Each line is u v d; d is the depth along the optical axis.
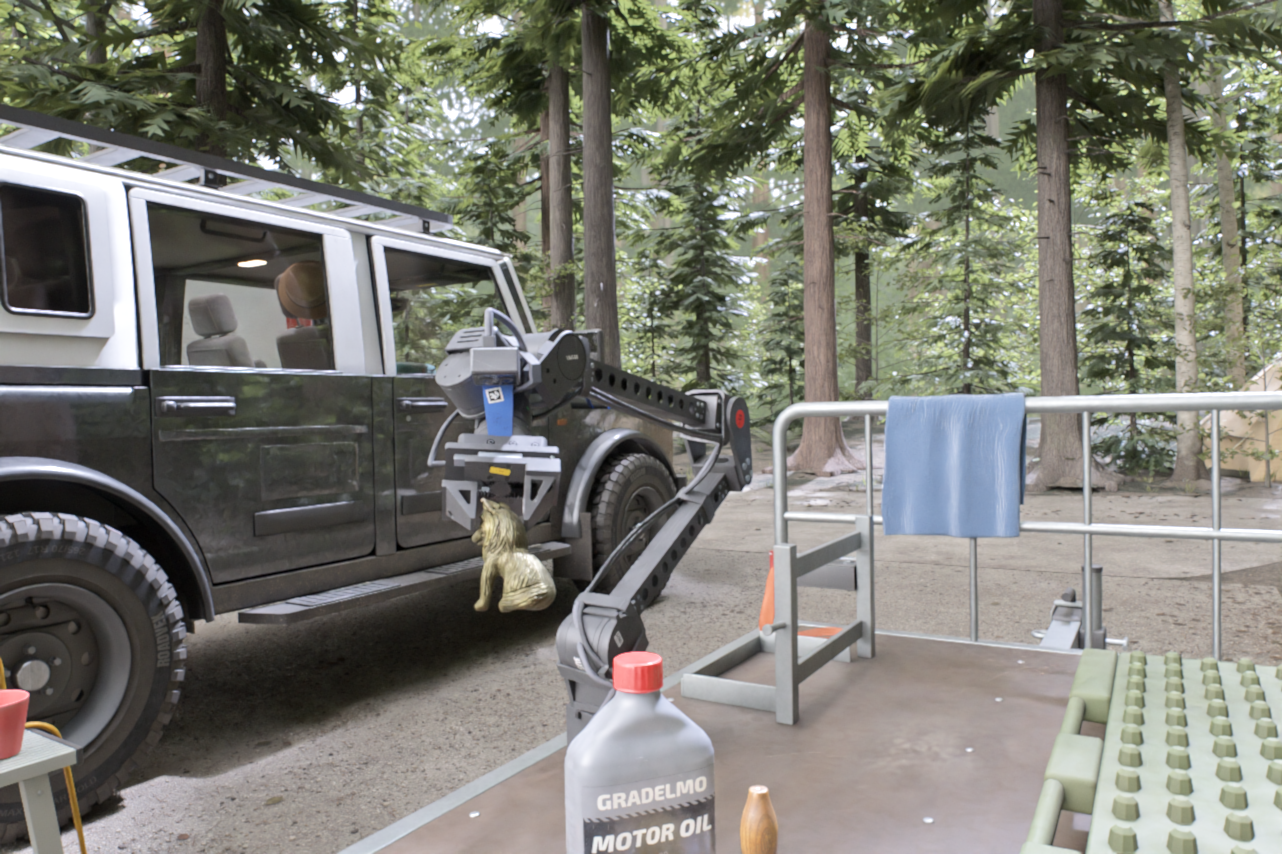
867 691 1.306
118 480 2.478
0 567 2.079
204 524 2.700
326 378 3.105
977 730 1.135
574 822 0.667
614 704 0.688
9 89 8.239
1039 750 1.062
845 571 1.488
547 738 2.822
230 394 2.783
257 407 2.866
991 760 1.037
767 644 1.534
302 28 10.285
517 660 3.730
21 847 2.111
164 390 2.596
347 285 3.271
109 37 9.359
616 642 1.001
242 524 2.813
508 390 0.824
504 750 2.726
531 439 0.847
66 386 2.382
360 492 3.230
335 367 3.198
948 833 0.861
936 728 1.147
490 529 0.789
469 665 3.667
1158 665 1.113
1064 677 1.345
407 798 2.388
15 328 2.278
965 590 4.933
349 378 3.193
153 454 2.565
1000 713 1.196
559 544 4.139
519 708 3.117
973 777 0.991
